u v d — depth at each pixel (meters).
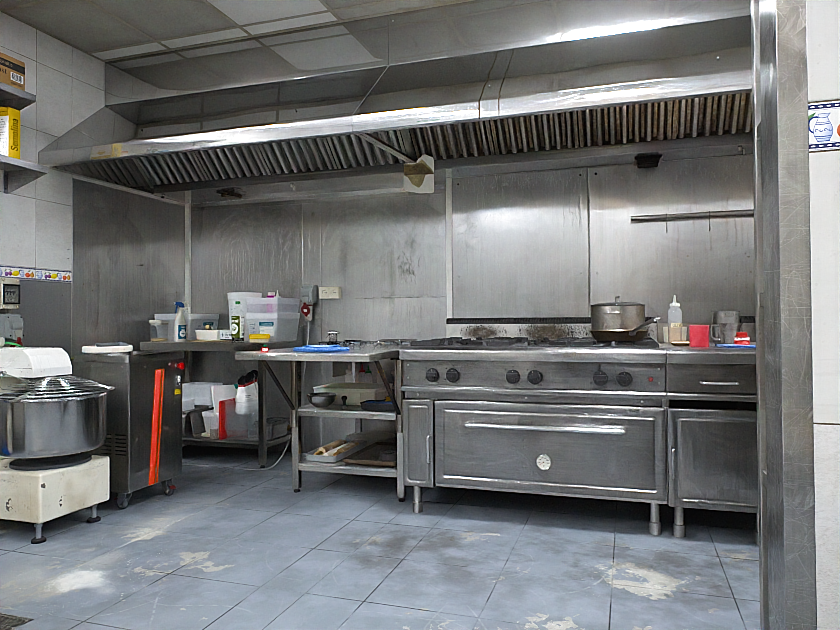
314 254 4.697
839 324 0.944
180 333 4.483
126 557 2.644
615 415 2.868
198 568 2.521
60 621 2.081
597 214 3.894
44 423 2.810
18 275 3.649
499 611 2.133
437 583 2.362
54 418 2.828
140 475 3.321
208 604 2.199
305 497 3.526
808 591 0.950
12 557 2.652
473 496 3.523
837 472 0.942
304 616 2.105
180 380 3.626
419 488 3.237
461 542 2.796
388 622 2.060
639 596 2.241
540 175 4.006
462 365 3.118
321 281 4.669
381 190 4.531
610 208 3.871
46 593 2.297
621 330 3.229
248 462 4.409
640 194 3.818
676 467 2.784
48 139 3.849
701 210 3.711
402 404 3.184
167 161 4.445
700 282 3.708
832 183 0.950
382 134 3.914
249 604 2.197
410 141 3.906
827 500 0.946
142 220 4.589
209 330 4.530
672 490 2.786
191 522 3.099
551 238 3.979
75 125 4.039
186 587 2.341
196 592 2.297
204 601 2.223
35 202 3.759
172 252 4.888
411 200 4.464
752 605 2.165
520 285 4.036
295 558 2.620
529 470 2.983
